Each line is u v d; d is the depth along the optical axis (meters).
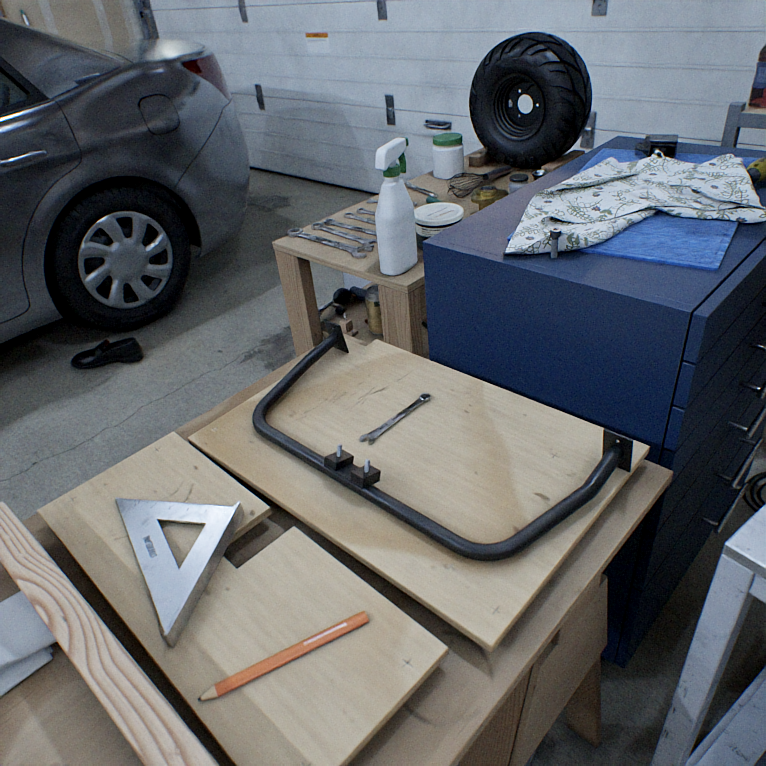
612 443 0.748
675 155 1.270
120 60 2.609
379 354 1.036
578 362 0.947
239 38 4.207
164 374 2.520
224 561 0.712
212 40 4.413
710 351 0.850
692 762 1.012
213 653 0.619
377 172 3.917
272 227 3.753
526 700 0.697
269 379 1.064
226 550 0.766
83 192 2.535
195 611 0.661
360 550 0.706
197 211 2.838
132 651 0.665
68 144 2.360
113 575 0.712
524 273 0.937
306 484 0.802
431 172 1.900
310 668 0.596
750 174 1.080
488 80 1.752
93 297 2.653
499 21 2.910
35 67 2.313
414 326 1.366
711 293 0.827
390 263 1.324
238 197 3.039
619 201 1.050
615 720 1.270
